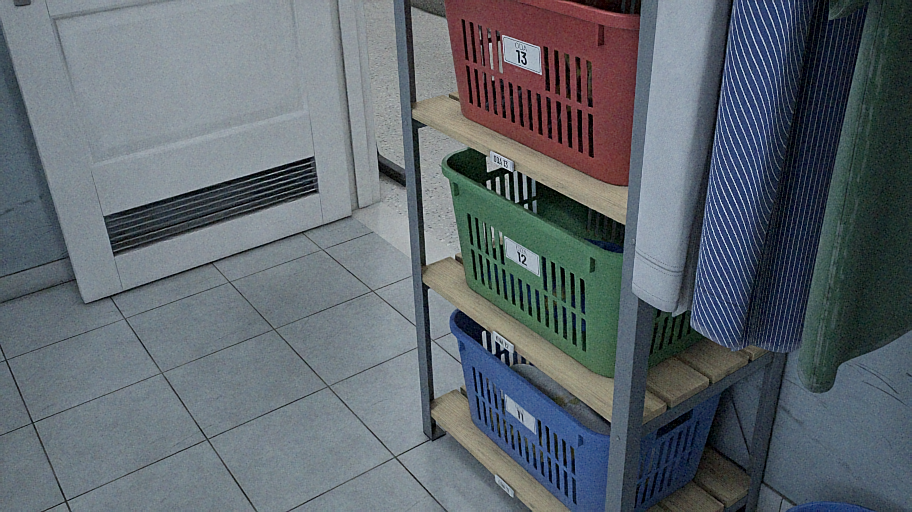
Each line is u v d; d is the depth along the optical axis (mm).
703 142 952
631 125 1245
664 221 1000
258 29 2594
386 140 3686
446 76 4411
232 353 2376
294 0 2623
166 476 1969
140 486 1944
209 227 2756
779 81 831
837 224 851
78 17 2295
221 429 2103
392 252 2838
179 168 2617
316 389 2226
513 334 1618
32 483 1964
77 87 2362
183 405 2188
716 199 922
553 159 1407
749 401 1742
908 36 764
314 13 2677
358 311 2538
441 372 2270
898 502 1518
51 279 2710
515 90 1418
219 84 2590
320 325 2481
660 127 960
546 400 1602
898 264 952
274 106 2725
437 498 1881
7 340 2469
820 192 965
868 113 784
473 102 1538
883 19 742
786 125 863
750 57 841
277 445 2046
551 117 1366
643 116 1132
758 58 835
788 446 1692
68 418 2159
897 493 1514
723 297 961
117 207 2551
